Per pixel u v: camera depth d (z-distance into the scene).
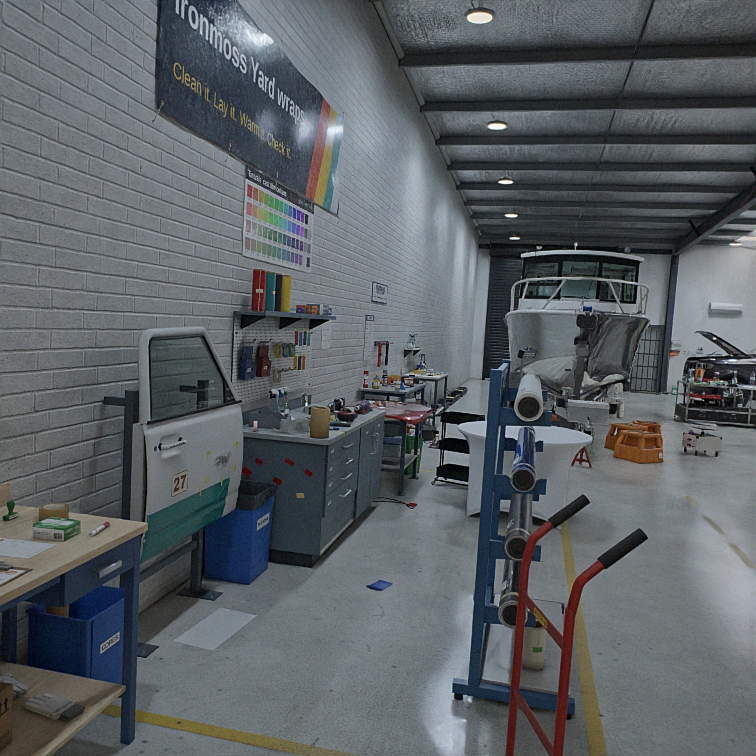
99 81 3.125
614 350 11.298
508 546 2.898
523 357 7.067
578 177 14.520
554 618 3.839
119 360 3.438
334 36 6.370
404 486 7.173
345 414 5.362
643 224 19.066
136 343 3.574
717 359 17.070
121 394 3.477
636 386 21.948
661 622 4.099
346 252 7.306
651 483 8.035
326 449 4.585
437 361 14.940
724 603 4.456
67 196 2.973
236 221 4.630
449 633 3.787
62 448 3.065
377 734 2.818
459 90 10.107
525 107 10.385
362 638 3.666
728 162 12.819
